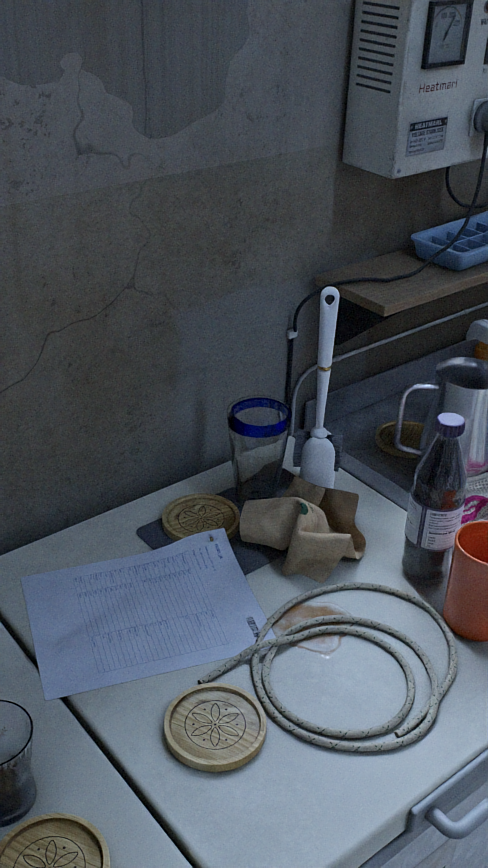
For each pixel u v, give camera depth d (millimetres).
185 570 1182
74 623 1099
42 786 903
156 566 1191
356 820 881
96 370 1278
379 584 1164
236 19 1169
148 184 1197
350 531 1231
